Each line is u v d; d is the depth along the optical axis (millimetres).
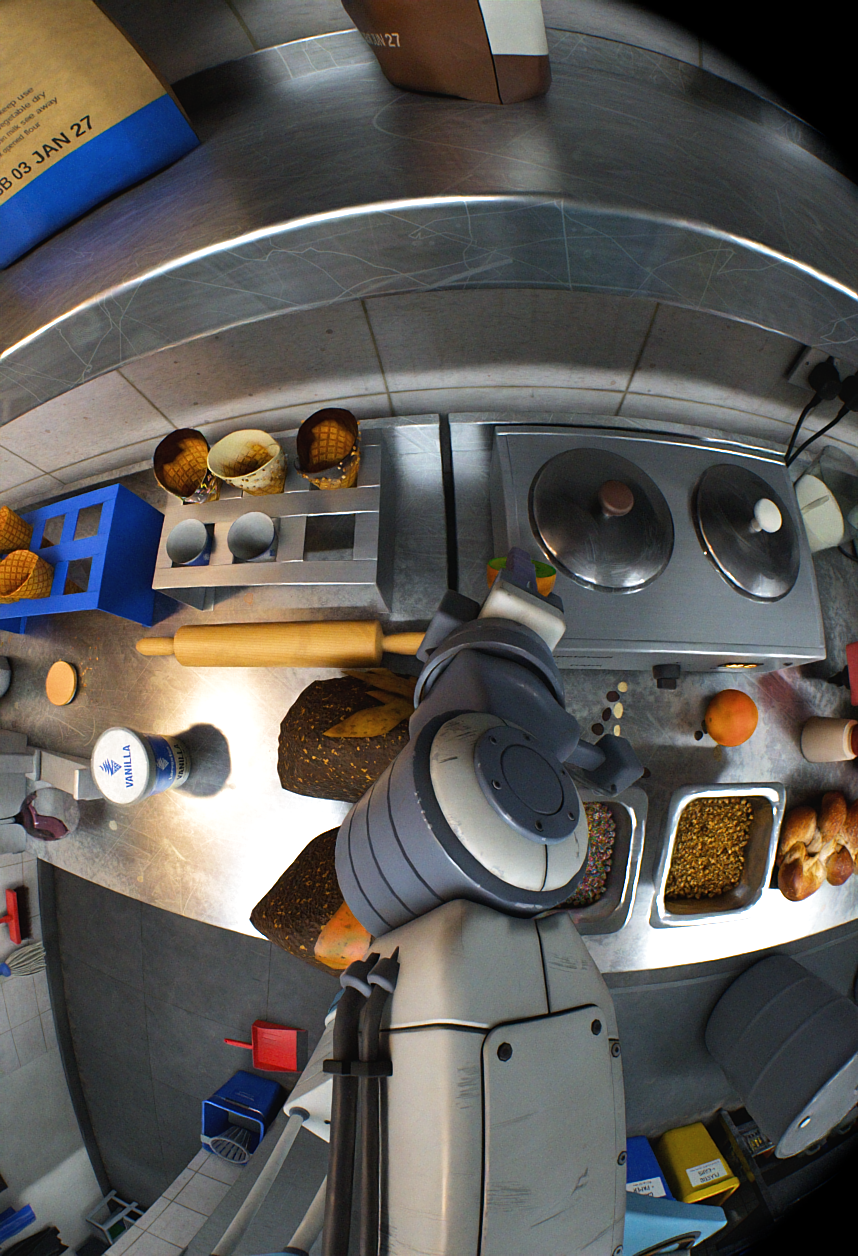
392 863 106
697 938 320
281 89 98
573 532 324
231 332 380
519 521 354
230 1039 1330
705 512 280
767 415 281
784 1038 362
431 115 58
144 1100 1454
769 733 328
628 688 411
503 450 365
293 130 75
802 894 233
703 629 282
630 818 342
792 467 306
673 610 295
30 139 58
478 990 69
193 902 552
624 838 350
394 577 524
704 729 367
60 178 82
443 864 92
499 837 91
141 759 484
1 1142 950
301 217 61
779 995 511
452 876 90
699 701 374
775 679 332
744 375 249
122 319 89
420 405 480
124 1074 1513
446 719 125
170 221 78
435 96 60
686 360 277
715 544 275
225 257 72
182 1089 1402
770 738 327
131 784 485
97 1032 1596
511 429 365
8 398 115
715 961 825
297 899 325
